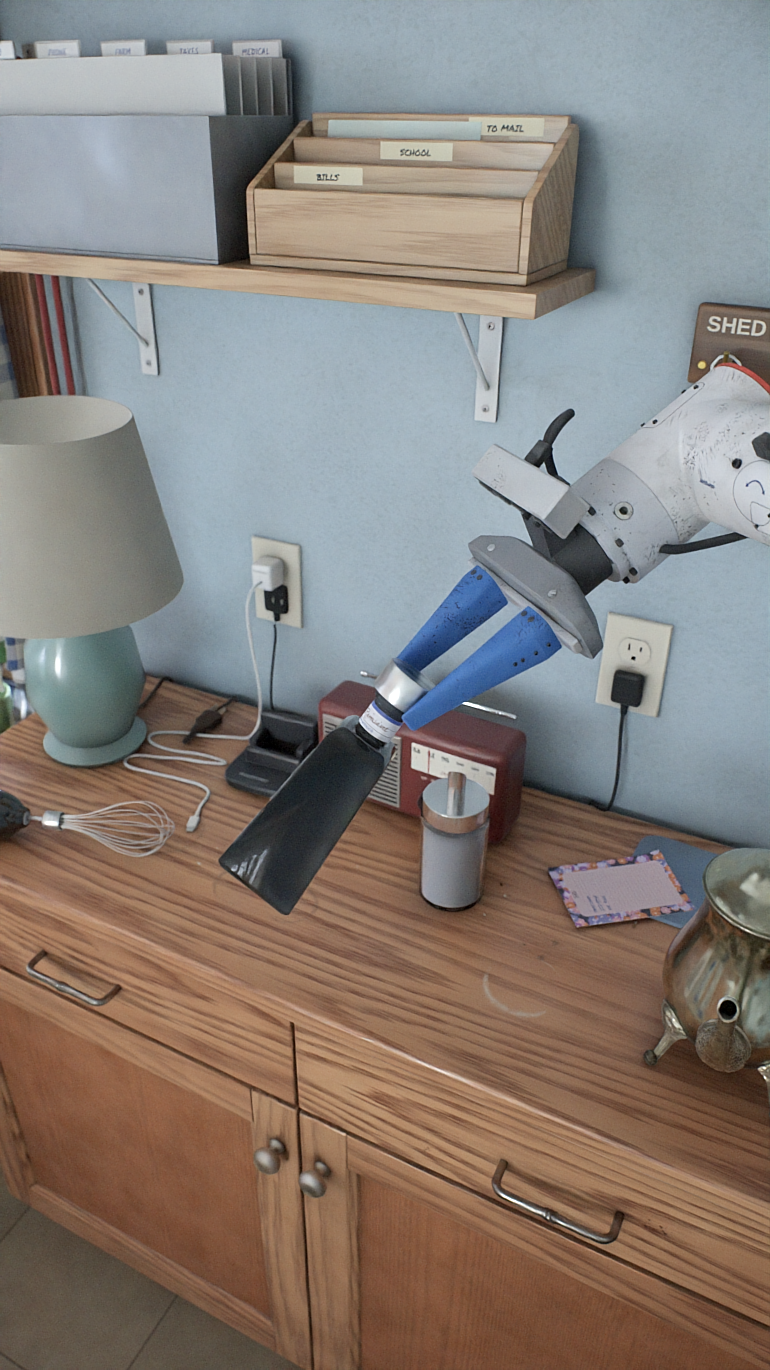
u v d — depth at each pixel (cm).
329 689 128.9
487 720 108.3
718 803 109.6
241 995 92.4
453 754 104.9
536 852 108.3
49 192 94.8
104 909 100.0
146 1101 116.7
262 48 92.0
